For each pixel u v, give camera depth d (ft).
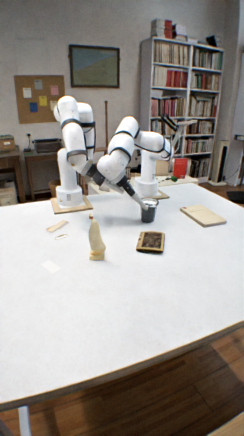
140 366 1.611
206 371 3.691
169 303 2.072
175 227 3.352
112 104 10.307
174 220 3.552
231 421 1.226
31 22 7.827
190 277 2.385
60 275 2.409
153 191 4.319
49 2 7.733
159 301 2.094
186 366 3.791
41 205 4.061
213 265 2.561
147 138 3.354
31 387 1.396
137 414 3.119
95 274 2.426
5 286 2.245
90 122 3.492
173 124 10.181
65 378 1.464
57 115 3.281
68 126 2.913
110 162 2.872
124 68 9.843
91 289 2.229
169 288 2.243
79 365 1.551
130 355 1.625
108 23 8.824
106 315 1.952
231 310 1.981
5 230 3.256
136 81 10.277
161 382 3.554
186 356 3.961
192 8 9.727
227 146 11.732
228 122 11.983
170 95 11.070
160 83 9.785
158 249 2.720
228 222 3.496
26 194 10.461
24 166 9.942
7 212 3.798
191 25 10.069
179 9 9.553
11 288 2.223
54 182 10.097
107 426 2.968
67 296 2.145
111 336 1.769
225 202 4.212
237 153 12.161
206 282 2.315
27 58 8.316
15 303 2.052
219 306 2.028
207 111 11.246
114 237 3.096
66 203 3.848
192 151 11.880
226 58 11.118
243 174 11.916
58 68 8.884
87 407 3.205
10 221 3.507
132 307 2.032
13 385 1.398
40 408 3.155
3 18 7.412
